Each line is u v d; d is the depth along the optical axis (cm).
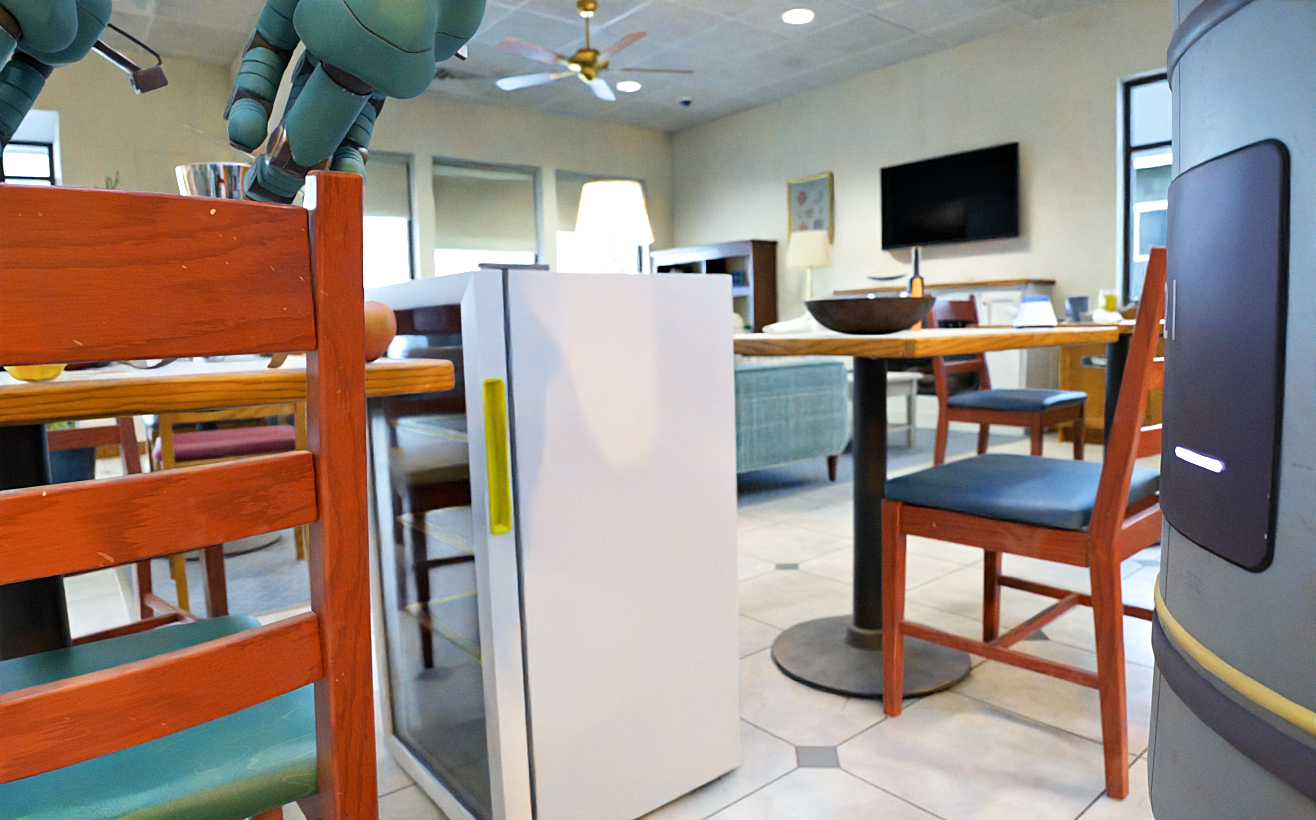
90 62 496.4
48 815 46.8
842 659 172.8
